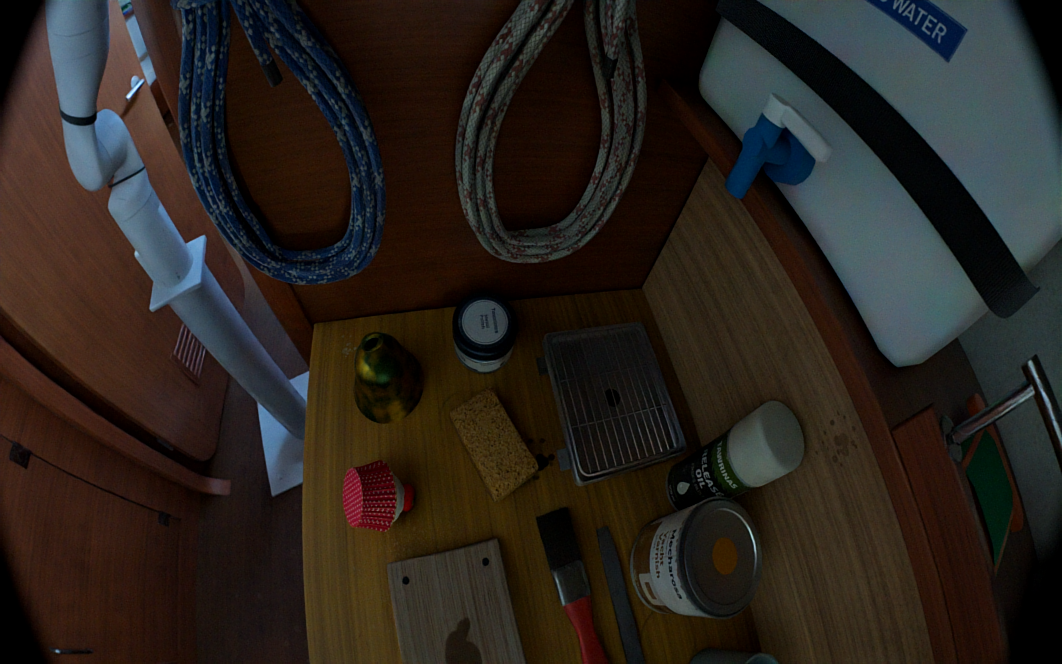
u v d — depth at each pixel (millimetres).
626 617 340
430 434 423
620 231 485
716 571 277
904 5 96
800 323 300
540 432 447
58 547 329
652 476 439
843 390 253
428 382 456
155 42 149
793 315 308
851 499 239
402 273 448
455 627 305
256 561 927
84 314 489
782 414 289
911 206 125
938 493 105
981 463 117
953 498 97
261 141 261
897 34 107
